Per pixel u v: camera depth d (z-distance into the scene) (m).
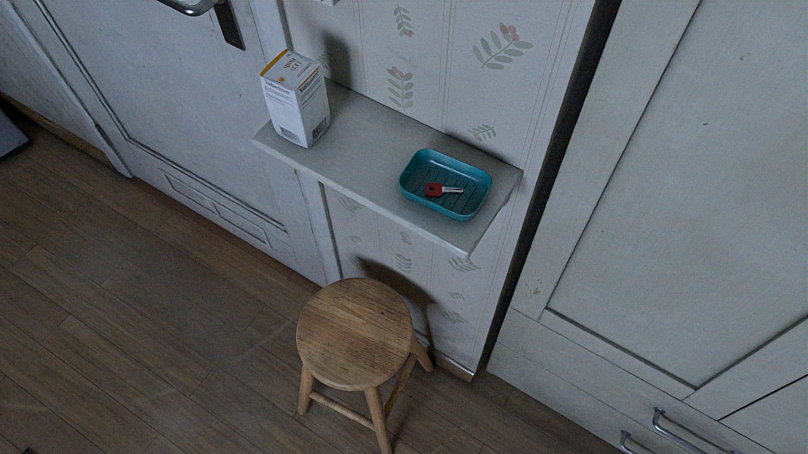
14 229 1.868
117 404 1.578
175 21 1.057
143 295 1.745
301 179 1.206
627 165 0.729
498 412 1.561
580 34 0.591
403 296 1.420
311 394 1.427
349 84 0.878
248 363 1.634
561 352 1.214
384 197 0.778
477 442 1.521
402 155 0.815
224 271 1.786
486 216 0.761
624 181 0.753
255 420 1.553
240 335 1.677
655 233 0.795
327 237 1.369
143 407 1.573
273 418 1.555
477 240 0.744
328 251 1.437
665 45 0.573
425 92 0.793
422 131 0.838
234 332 1.682
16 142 2.002
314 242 1.486
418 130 0.839
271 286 1.759
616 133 0.690
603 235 0.860
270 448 1.515
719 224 0.719
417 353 1.441
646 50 0.588
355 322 1.232
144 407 1.573
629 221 0.805
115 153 1.864
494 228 0.955
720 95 0.590
